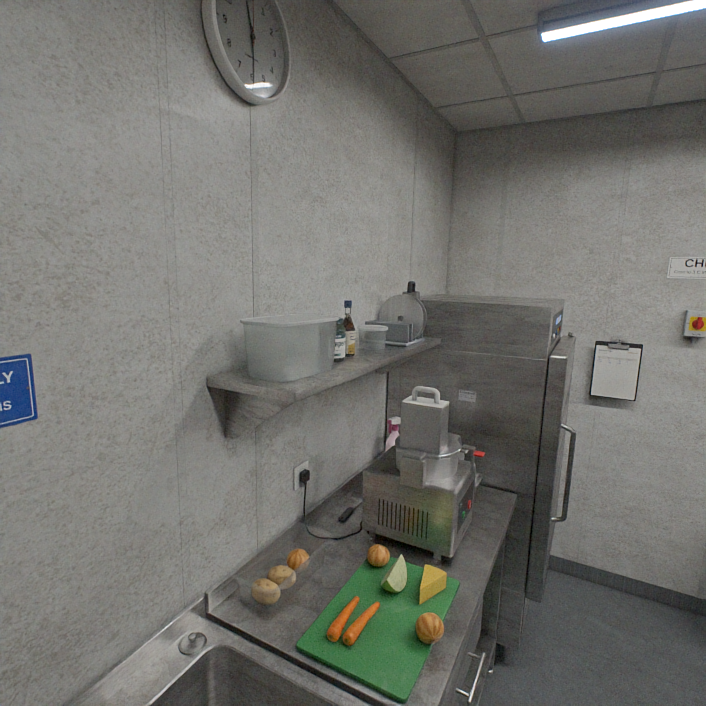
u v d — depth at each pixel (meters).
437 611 1.238
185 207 1.043
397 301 1.779
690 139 2.216
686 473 2.424
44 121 0.768
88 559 0.921
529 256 2.645
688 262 2.287
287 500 1.541
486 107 2.321
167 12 0.951
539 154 2.543
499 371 1.927
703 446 2.370
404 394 2.159
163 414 1.048
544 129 2.514
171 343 1.048
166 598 1.113
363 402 1.992
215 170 1.111
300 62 1.360
